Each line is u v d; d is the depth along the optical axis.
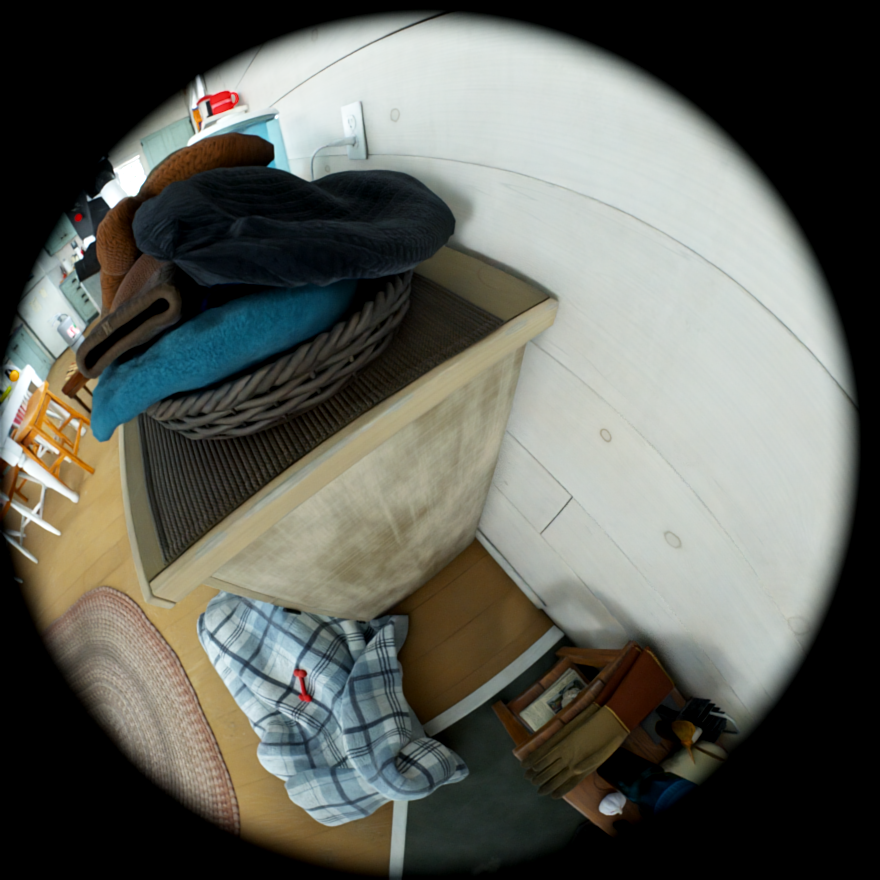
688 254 0.149
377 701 0.636
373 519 0.373
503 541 0.865
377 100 0.254
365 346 0.205
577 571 0.580
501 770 0.597
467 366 0.243
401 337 0.247
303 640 0.734
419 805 0.533
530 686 0.697
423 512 0.480
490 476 0.613
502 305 0.273
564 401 0.381
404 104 0.236
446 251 0.338
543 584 0.780
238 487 0.183
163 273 0.120
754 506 0.185
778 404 0.135
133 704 0.604
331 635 0.799
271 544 0.258
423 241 0.182
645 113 0.094
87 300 2.372
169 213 0.101
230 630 0.724
